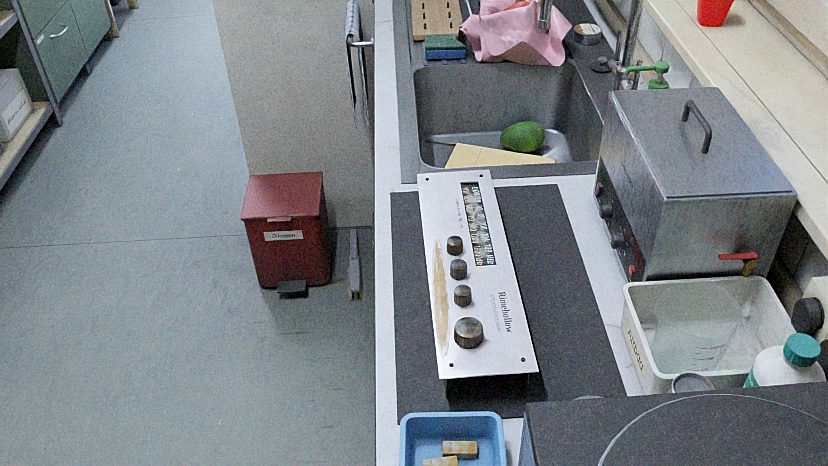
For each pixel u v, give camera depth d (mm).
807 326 829
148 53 3681
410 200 1200
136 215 2626
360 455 1826
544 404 682
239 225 2561
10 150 2783
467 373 849
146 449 1854
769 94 1062
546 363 925
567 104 1615
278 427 1898
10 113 2840
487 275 977
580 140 1529
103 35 3671
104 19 3691
